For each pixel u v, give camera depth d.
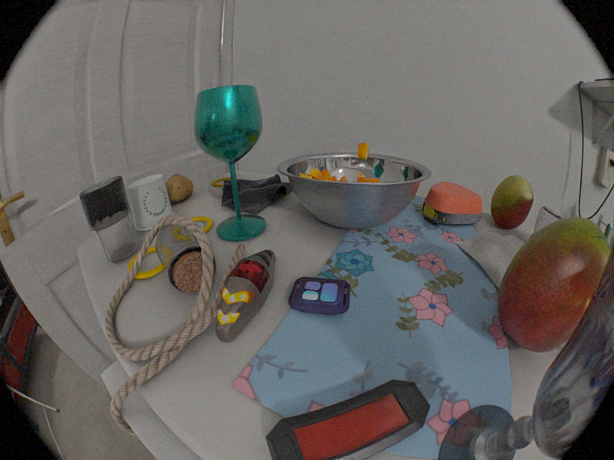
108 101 0.316
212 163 0.739
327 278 0.224
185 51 0.457
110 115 0.340
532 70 0.200
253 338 0.160
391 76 0.424
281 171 0.281
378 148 0.535
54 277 0.259
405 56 0.378
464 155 0.427
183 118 0.569
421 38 0.330
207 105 0.199
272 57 0.526
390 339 0.153
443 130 0.428
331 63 0.471
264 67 0.554
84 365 0.305
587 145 0.163
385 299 0.193
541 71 0.181
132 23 0.241
